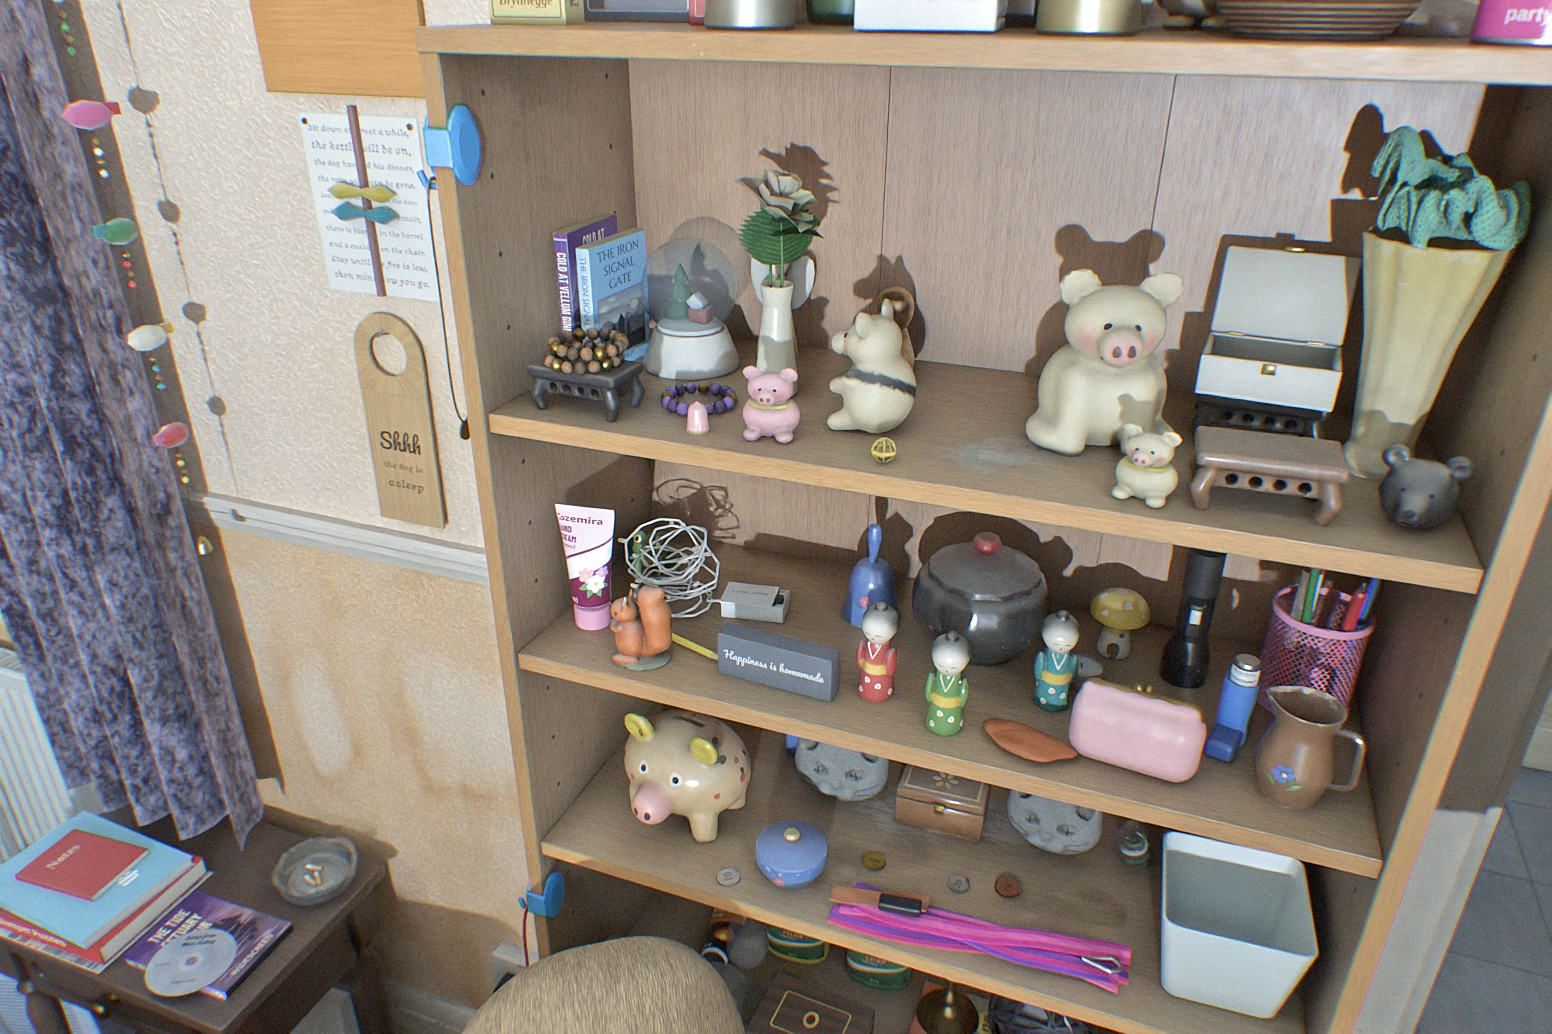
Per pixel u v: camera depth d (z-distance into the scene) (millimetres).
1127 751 870
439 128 822
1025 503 782
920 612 1018
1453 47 574
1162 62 625
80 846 1691
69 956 1570
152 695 1580
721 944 1370
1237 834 833
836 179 1026
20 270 1299
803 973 1368
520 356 963
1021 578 993
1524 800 2720
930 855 1135
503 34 769
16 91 1192
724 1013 951
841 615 1107
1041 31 694
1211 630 1079
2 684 1901
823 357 1077
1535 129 747
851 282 1063
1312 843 814
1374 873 804
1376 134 852
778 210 882
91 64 1337
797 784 1235
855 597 1084
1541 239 692
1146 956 1017
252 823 1721
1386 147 755
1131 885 1098
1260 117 876
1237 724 906
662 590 996
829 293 1077
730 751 1136
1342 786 832
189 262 1417
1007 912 1065
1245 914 1028
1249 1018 956
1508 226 708
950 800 1140
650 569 1193
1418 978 1177
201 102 1300
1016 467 831
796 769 1259
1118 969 982
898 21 709
